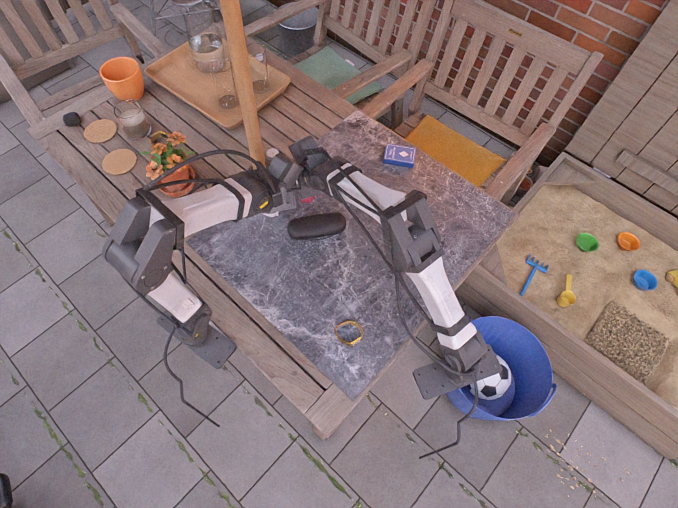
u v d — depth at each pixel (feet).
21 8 7.203
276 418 5.359
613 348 5.486
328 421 3.074
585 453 5.226
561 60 4.605
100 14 6.029
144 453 5.128
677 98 5.156
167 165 3.708
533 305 5.227
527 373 5.372
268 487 4.981
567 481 5.070
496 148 7.683
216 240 3.789
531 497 4.981
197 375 5.599
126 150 4.272
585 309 5.659
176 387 5.518
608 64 5.744
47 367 5.605
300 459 5.135
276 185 2.743
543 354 5.065
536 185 6.152
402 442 5.251
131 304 6.068
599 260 6.025
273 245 3.776
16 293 6.112
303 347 3.330
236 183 2.632
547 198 6.537
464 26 5.078
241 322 3.428
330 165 3.036
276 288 3.572
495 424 5.375
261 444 5.207
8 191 6.997
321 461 5.129
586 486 5.045
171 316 3.129
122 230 2.190
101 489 4.930
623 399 5.050
